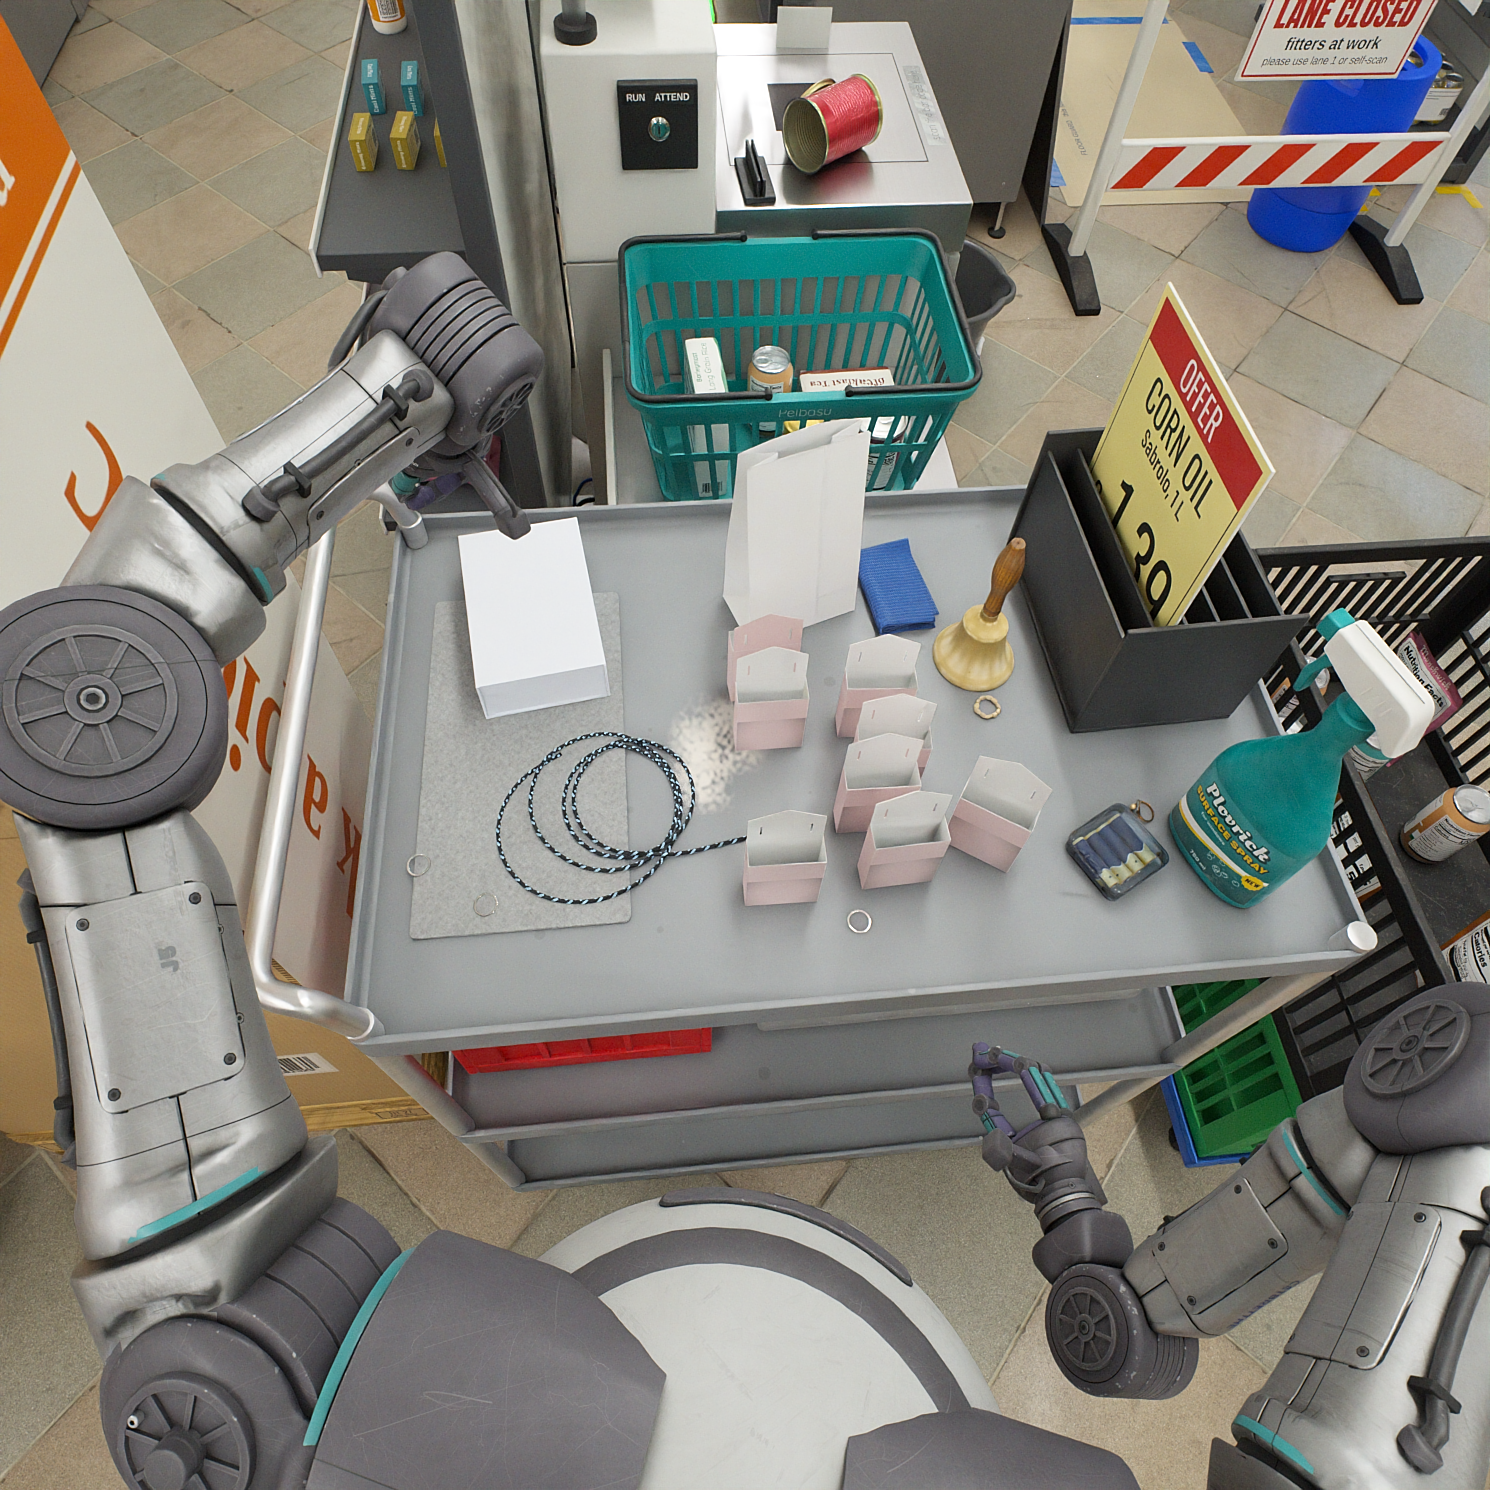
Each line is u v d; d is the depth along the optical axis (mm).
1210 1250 489
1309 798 729
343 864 1175
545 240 1907
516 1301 349
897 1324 366
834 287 1436
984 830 825
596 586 1005
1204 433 757
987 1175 1546
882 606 984
